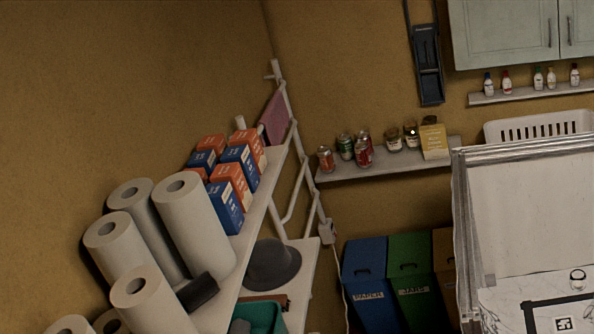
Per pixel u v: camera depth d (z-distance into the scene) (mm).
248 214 1271
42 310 707
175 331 825
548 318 2002
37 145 757
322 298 2447
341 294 2786
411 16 2273
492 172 1911
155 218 990
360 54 2312
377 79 2389
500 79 2514
